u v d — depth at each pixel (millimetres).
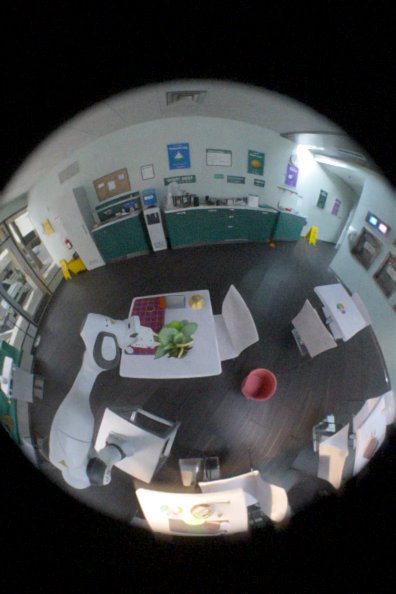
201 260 2443
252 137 1071
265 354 1378
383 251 676
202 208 2049
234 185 2100
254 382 1202
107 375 1263
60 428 98
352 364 1042
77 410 165
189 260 2460
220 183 2056
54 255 2225
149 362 664
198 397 1158
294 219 2423
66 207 1265
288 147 1076
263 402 1065
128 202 2032
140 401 1118
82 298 2060
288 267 2308
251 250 2651
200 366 649
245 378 1180
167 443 853
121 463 366
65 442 81
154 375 622
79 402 197
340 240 2928
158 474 594
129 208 2060
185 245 2729
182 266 2358
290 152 1179
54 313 1876
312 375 1134
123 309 1845
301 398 1004
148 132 875
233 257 2481
